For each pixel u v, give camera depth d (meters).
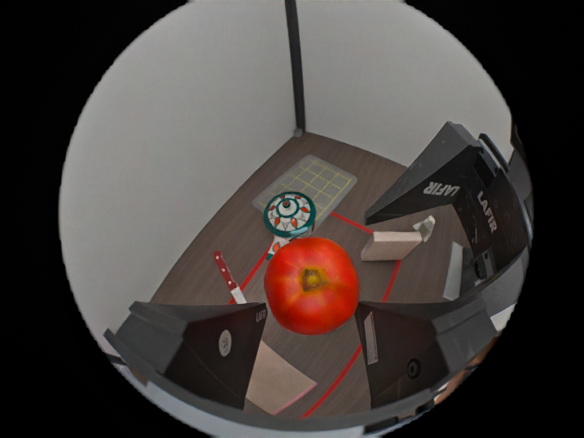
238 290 0.427
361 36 0.338
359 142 0.691
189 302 0.412
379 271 0.434
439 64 0.257
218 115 0.414
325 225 0.522
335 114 0.650
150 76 0.191
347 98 0.567
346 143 0.731
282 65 0.498
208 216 0.548
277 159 0.695
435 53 0.232
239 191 0.618
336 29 0.352
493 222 0.068
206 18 0.176
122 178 0.251
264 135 0.618
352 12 0.259
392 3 0.137
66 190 0.091
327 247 0.107
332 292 0.091
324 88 0.580
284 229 0.439
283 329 0.374
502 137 0.228
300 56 0.499
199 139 0.401
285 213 0.442
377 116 0.558
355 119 0.620
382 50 0.347
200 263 0.478
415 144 0.545
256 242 0.507
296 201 0.456
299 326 0.087
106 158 0.193
